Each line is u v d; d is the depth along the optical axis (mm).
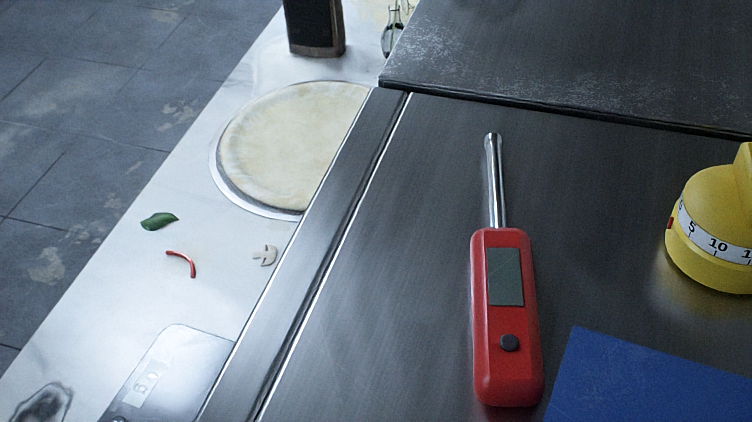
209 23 3079
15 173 2485
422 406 372
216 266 987
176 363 863
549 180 480
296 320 414
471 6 622
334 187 486
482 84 546
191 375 851
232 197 1072
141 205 1076
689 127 508
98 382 872
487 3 624
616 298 412
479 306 391
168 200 1080
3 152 2566
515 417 366
